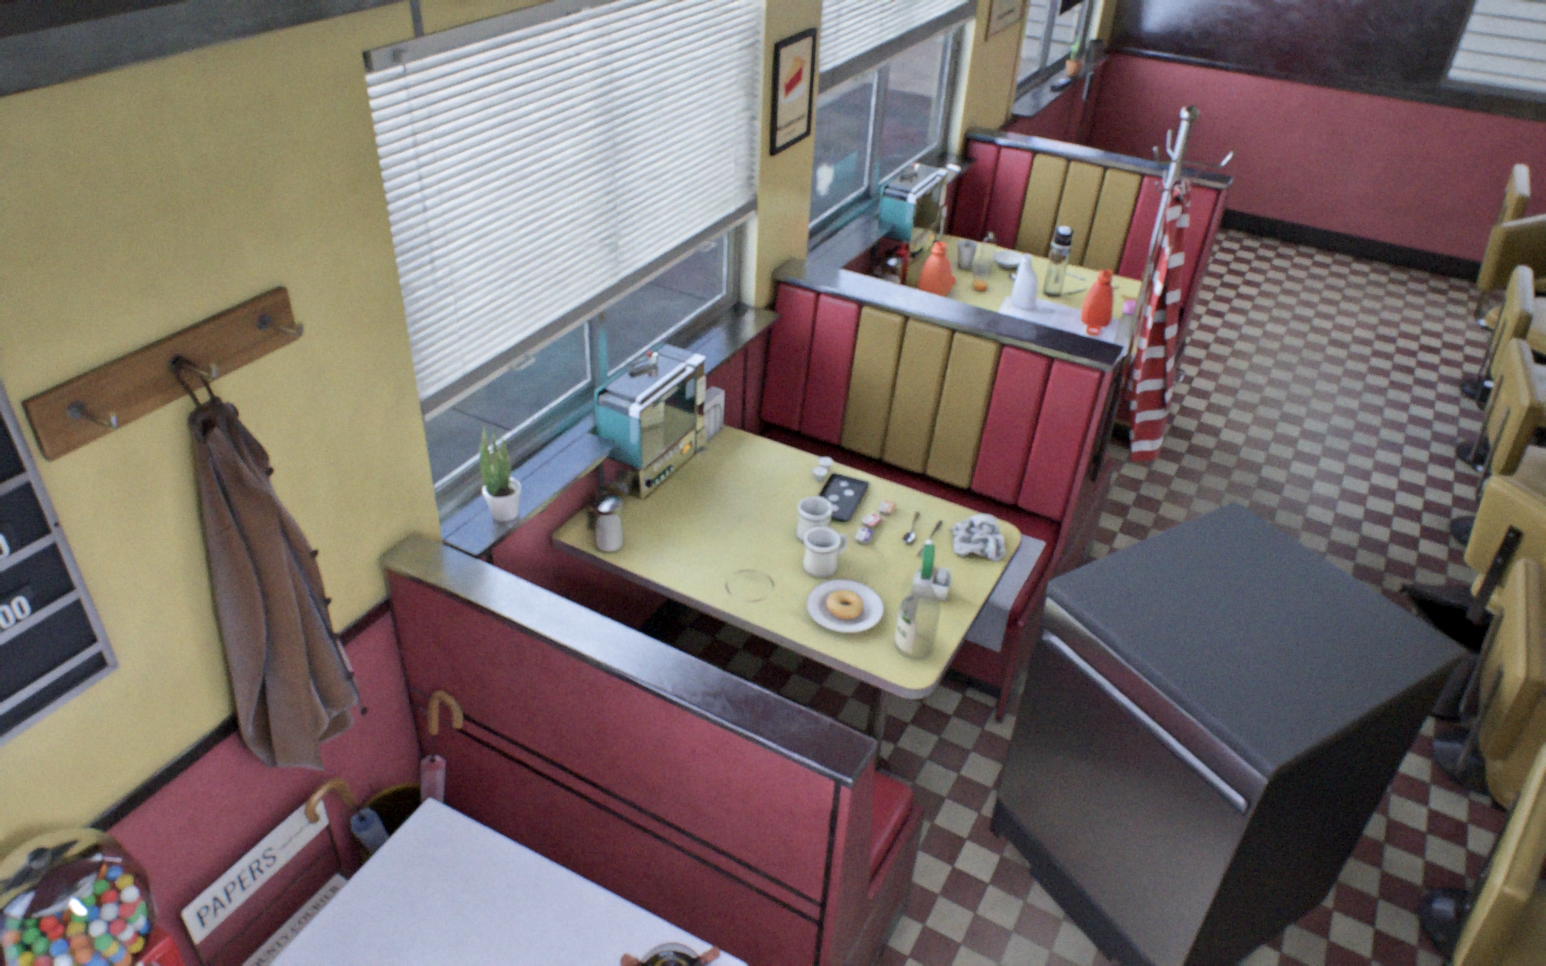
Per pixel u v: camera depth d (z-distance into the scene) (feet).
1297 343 17.907
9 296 4.817
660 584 8.805
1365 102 19.639
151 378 5.482
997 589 10.316
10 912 5.030
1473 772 10.485
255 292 5.932
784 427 12.149
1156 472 14.691
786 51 10.194
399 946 6.070
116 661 5.796
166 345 5.497
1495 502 9.083
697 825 7.061
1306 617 7.854
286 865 7.640
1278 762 6.744
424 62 6.533
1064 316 12.972
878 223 13.260
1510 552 9.063
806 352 11.661
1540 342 13.664
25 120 4.649
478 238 7.391
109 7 4.661
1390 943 9.090
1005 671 10.751
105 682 5.875
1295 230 21.241
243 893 7.180
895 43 12.431
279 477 6.486
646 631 11.470
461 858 6.542
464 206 7.263
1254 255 20.831
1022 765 9.028
